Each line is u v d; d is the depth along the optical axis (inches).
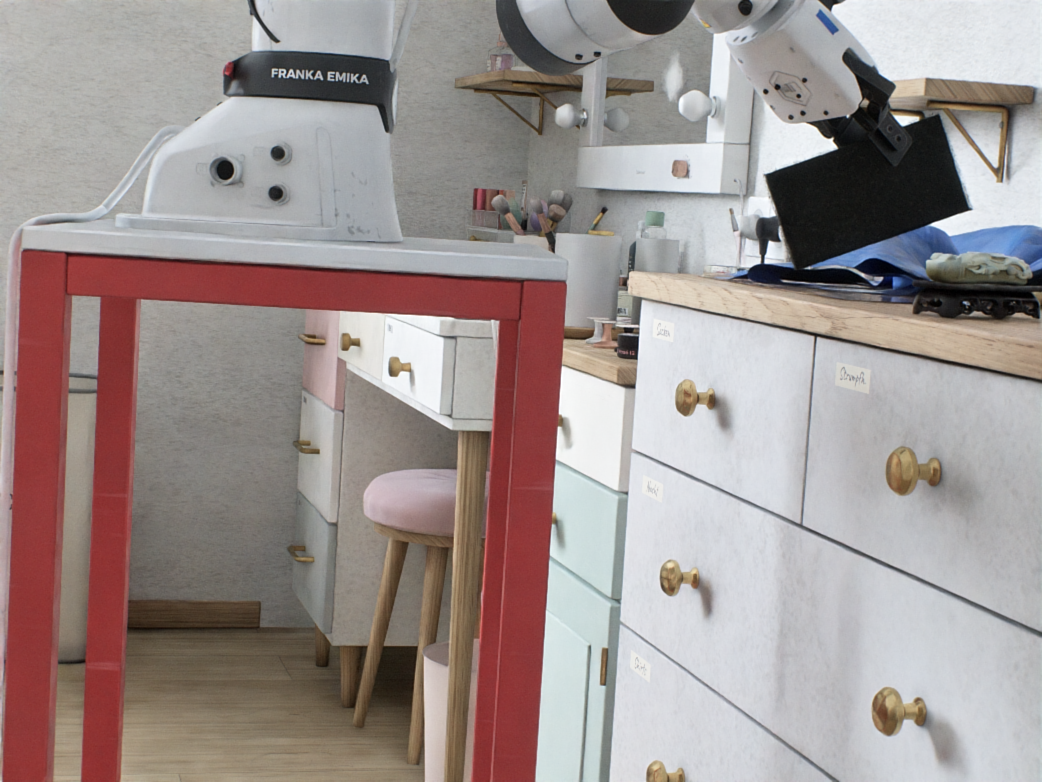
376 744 130.82
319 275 54.58
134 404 68.99
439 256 54.62
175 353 158.68
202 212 59.46
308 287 54.60
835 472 60.14
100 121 155.16
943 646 53.04
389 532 126.12
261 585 162.60
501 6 62.81
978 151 85.94
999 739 49.99
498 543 69.47
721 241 119.91
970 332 51.10
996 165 87.27
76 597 146.62
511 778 56.26
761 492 65.83
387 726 135.35
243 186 59.24
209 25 156.42
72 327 156.42
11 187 154.05
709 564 70.32
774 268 73.13
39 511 54.85
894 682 55.81
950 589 52.76
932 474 53.58
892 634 56.02
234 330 159.66
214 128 59.45
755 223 108.69
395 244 59.30
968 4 90.32
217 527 161.14
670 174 124.02
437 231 162.92
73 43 153.99
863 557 58.10
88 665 69.26
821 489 61.11
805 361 62.63
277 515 162.27
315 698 141.55
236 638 158.52
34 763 55.59
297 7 59.06
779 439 64.48
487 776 70.33
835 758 59.47
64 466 55.72
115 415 68.39
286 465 161.98
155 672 146.18
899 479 53.16
